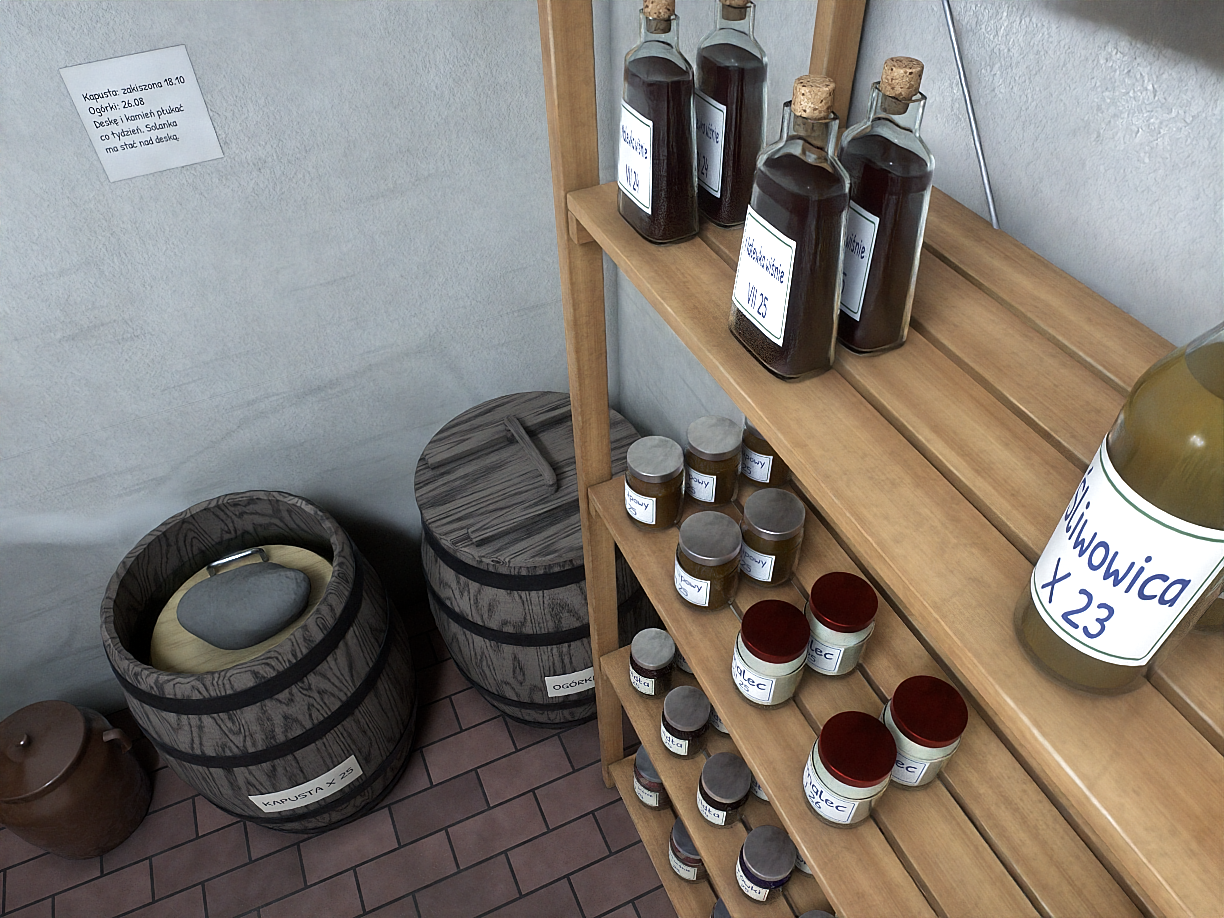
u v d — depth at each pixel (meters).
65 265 1.288
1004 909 0.744
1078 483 0.533
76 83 1.137
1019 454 0.553
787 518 0.940
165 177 1.268
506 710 1.854
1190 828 0.379
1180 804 0.387
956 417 0.579
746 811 1.238
